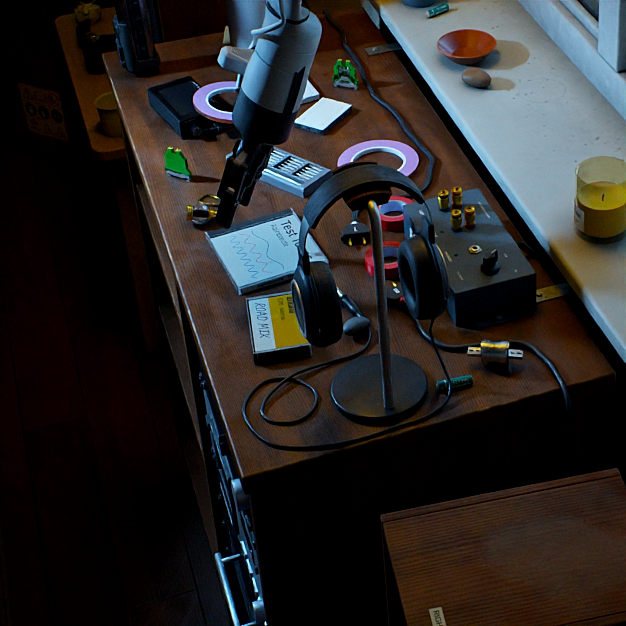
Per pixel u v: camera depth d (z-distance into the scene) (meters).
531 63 2.147
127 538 2.704
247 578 1.996
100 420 2.978
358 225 1.893
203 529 2.715
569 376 1.649
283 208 1.959
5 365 3.137
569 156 1.926
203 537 2.699
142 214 2.491
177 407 2.727
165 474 2.840
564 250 1.747
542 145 1.952
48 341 3.201
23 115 3.814
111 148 2.845
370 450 1.576
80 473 2.852
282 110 1.704
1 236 3.546
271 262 1.839
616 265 1.717
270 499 1.573
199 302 1.789
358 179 1.478
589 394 1.655
